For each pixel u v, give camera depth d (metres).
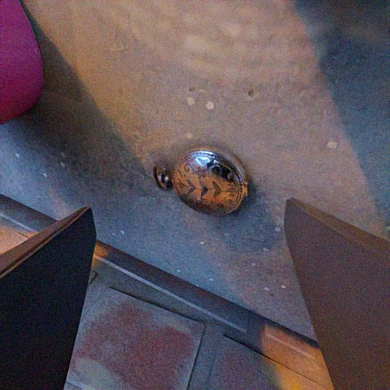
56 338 0.052
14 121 0.173
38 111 0.158
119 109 0.133
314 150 0.107
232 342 0.199
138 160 0.150
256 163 0.121
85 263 0.067
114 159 0.157
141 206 0.174
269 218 0.138
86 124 0.149
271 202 0.131
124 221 0.193
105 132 0.147
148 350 0.180
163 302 0.218
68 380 0.159
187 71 0.108
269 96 0.101
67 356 0.056
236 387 0.174
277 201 0.129
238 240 0.157
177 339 0.191
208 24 0.094
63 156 0.175
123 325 0.191
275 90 0.099
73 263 0.060
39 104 0.154
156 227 0.182
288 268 0.155
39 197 0.223
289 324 0.191
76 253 0.062
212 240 0.167
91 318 0.190
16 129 0.177
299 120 0.102
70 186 0.194
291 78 0.095
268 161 0.118
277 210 0.133
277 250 0.150
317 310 0.058
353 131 0.097
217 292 0.203
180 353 0.183
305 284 0.063
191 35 0.099
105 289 0.216
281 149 0.112
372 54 0.082
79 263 0.063
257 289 0.180
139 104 0.127
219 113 0.114
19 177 0.215
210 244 0.170
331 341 0.053
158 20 0.100
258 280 0.173
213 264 0.182
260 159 0.119
